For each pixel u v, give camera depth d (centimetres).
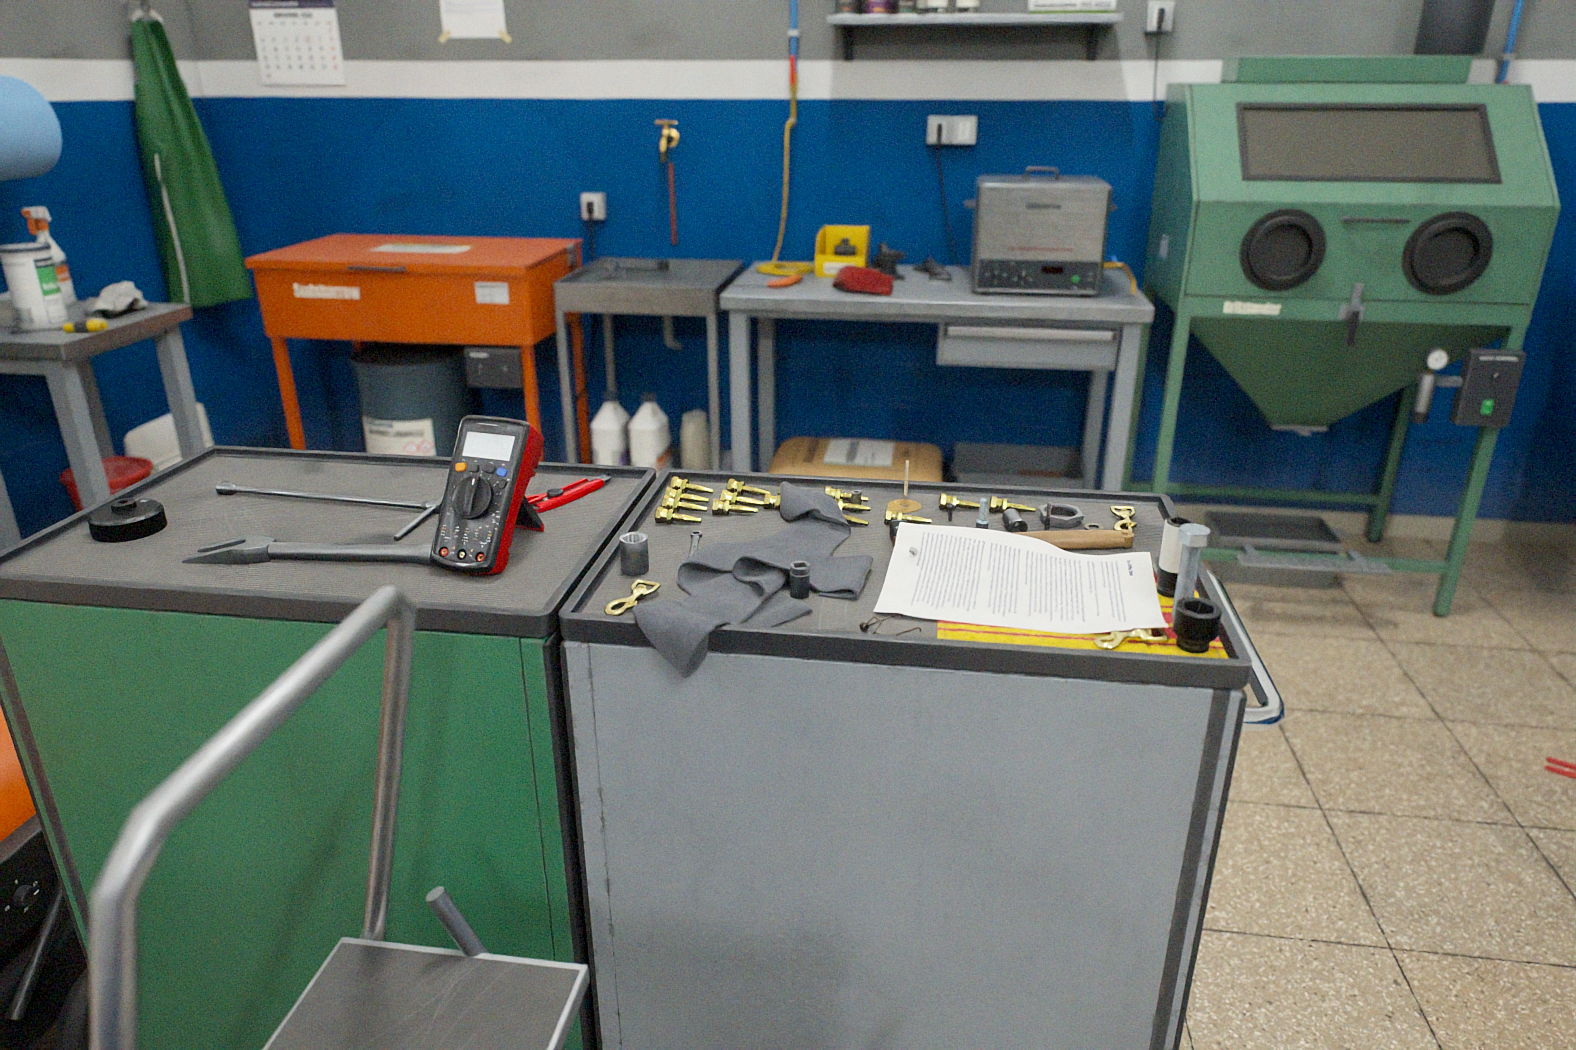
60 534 131.7
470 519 121.5
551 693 113.6
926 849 114.3
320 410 405.1
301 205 375.1
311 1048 95.1
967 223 345.3
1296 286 279.5
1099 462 369.5
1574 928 197.5
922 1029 124.3
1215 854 109.4
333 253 331.3
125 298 285.8
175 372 302.4
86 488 274.9
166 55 337.3
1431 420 348.2
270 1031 141.0
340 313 326.1
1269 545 326.6
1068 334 294.8
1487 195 267.6
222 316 380.7
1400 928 197.5
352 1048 95.1
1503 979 186.4
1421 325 280.2
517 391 390.5
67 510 317.0
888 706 108.2
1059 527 134.3
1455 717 262.0
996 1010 121.6
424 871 126.0
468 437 124.5
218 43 357.6
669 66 340.0
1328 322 283.2
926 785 111.2
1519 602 318.8
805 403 376.5
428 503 138.3
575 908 125.1
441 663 114.1
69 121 309.9
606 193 358.3
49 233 305.2
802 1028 127.0
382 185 368.2
